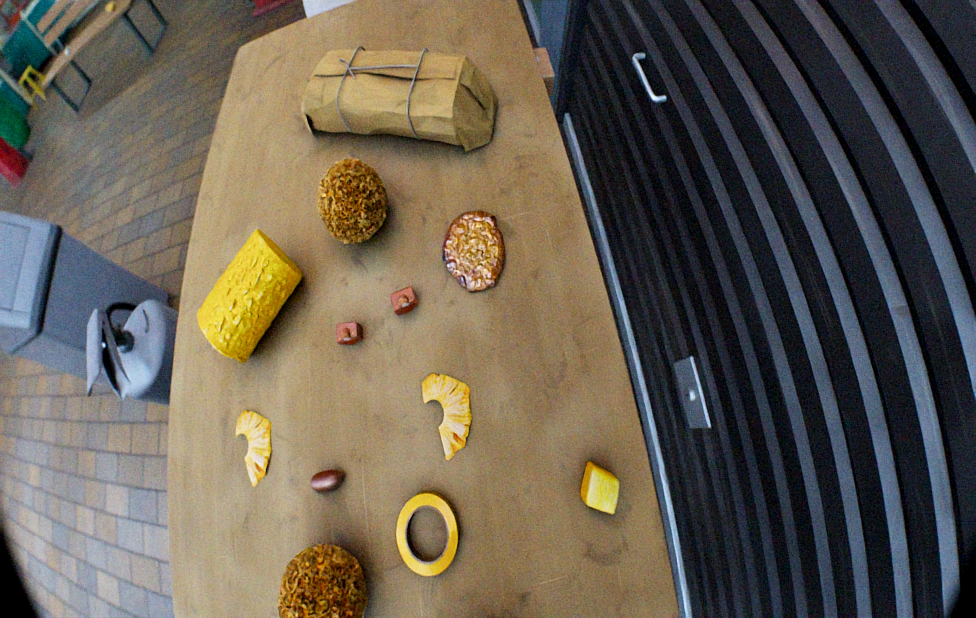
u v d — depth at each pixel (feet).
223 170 1.660
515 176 1.523
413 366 1.235
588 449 1.097
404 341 1.271
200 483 1.058
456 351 1.249
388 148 1.624
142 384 1.633
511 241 1.405
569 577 0.946
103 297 2.765
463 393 1.182
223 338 1.058
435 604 0.930
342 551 0.907
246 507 1.036
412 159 1.590
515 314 1.291
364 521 1.034
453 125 1.441
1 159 5.015
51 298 1.987
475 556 0.987
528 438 1.124
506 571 0.965
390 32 1.973
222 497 1.044
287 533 1.009
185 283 1.406
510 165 1.547
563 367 1.207
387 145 1.631
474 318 1.293
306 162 1.628
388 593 0.943
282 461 1.108
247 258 1.135
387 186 1.540
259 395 1.203
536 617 0.903
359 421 1.165
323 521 1.031
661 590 0.897
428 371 1.226
